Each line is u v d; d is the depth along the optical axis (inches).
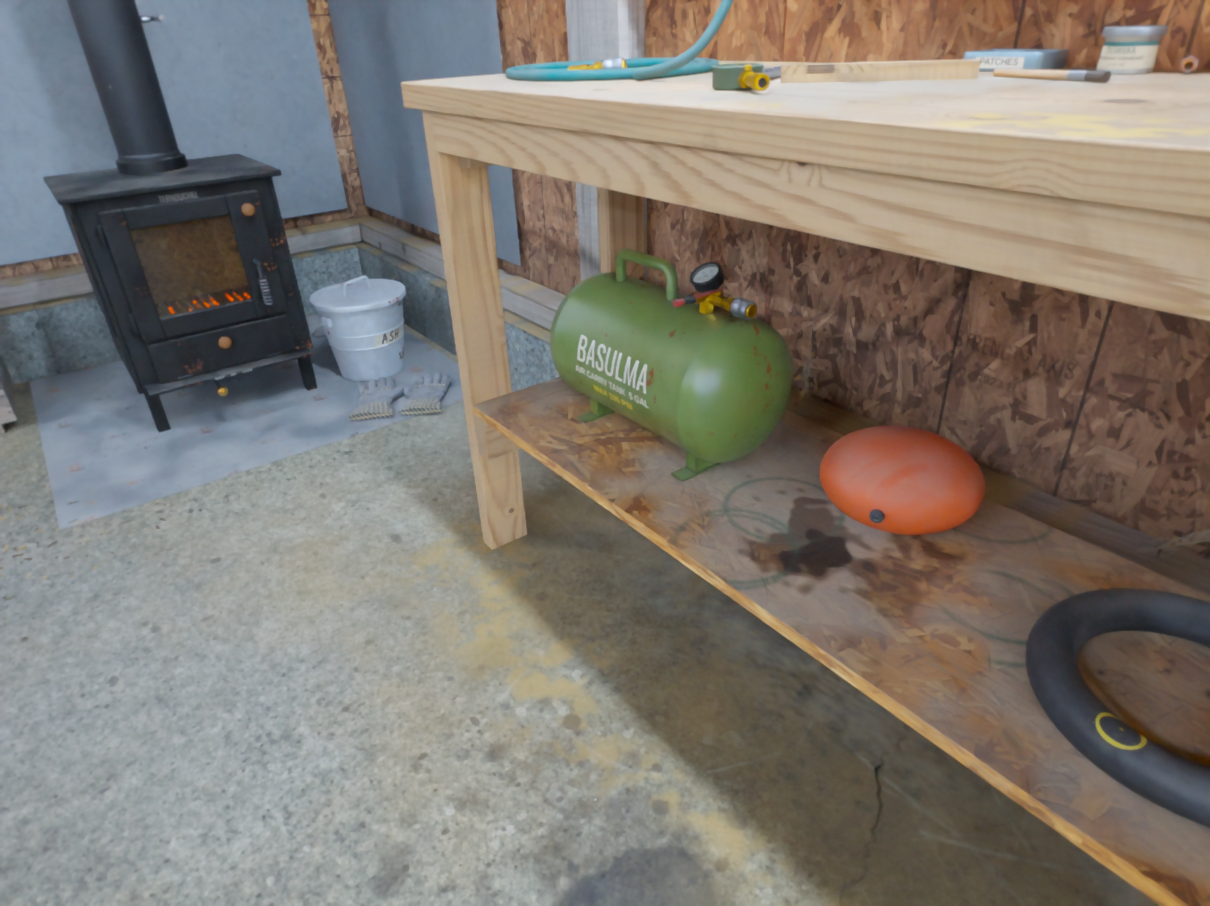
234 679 52.26
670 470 47.93
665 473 47.64
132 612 58.77
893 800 42.43
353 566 62.77
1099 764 27.62
